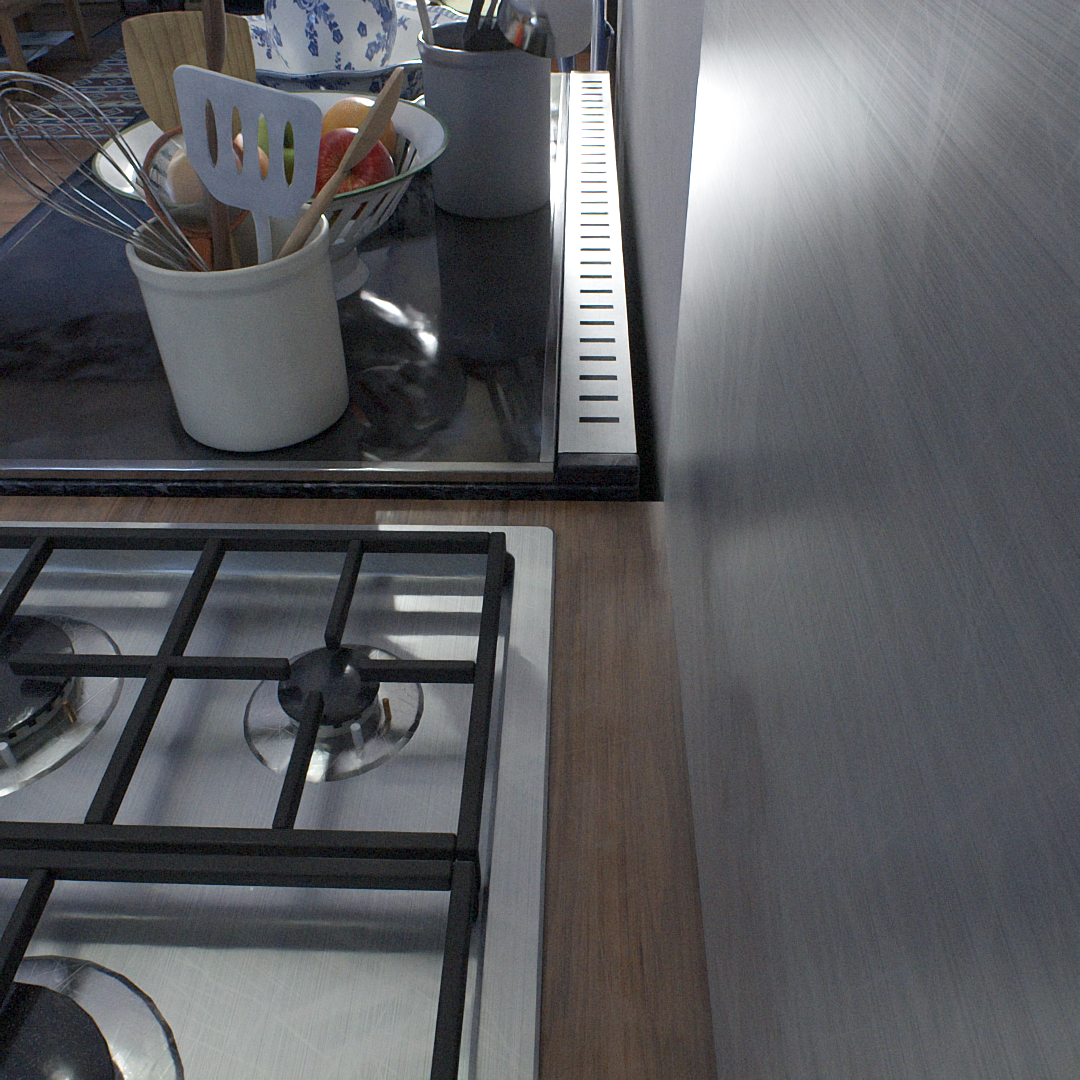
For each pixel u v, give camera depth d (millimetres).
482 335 849
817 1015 243
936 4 168
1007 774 139
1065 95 123
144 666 556
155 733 570
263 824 523
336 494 714
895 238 190
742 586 361
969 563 153
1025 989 132
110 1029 437
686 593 542
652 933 455
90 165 1185
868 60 208
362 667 552
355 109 875
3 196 3630
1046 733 127
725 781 396
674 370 661
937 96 168
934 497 169
